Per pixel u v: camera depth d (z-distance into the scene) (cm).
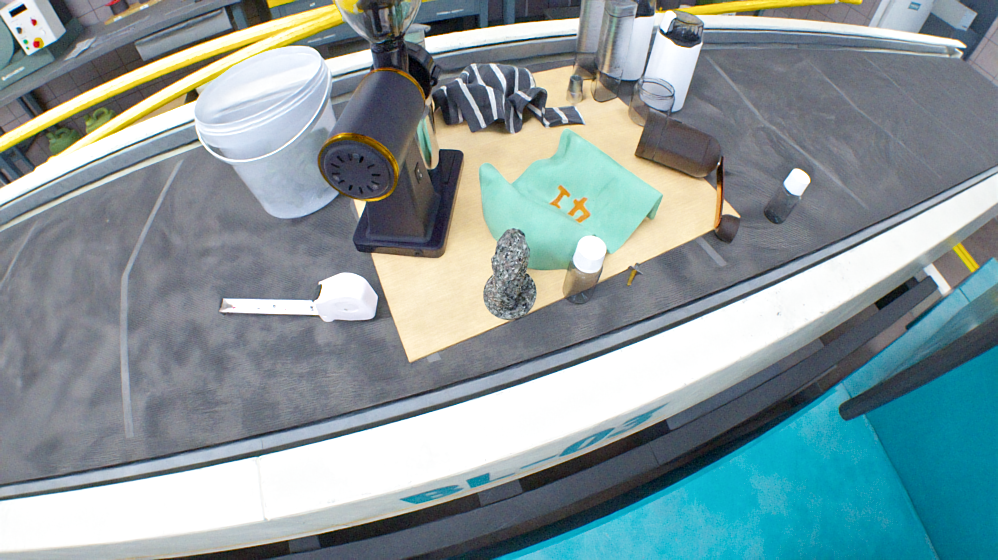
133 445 37.9
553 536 54.0
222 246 54.8
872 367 65.6
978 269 79.1
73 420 38.8
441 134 66.5
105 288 50.9
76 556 33.7
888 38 110.7
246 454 35.2
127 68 194.1
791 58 90.6
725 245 53.1
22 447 35.8
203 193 61.7
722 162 55.8
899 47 107.3
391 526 113.0
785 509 49.9
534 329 46.7
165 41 147.5
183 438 38.9
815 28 95.2
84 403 40.3
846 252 45.8
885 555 42.7
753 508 50.7
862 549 44.1
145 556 41.9
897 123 75.8
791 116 73.0
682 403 51.3
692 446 82.4
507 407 36.6
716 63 84.6
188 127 67.5
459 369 44.2
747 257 51.9
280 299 49.5
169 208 60.1
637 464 81.2
